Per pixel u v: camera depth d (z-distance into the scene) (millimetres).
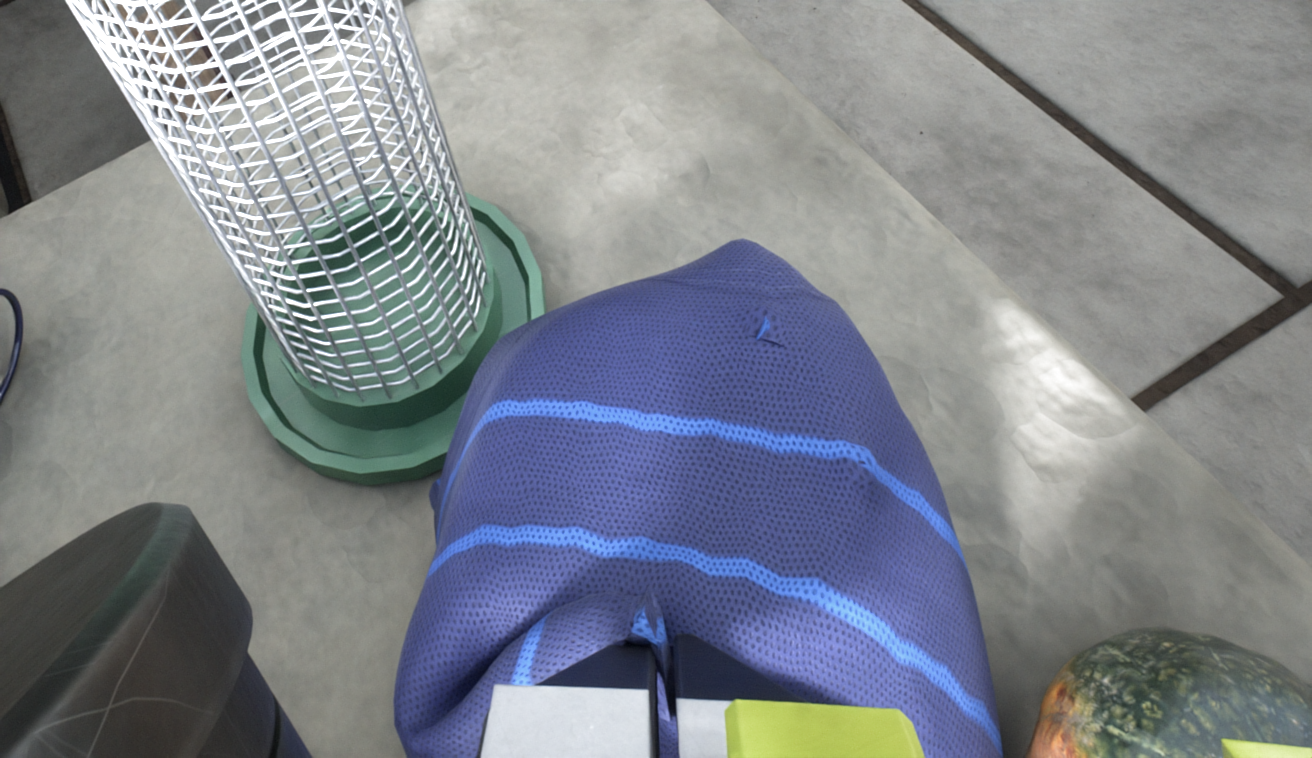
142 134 1545
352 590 335
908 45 1414
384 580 335
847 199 391
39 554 360
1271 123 1262
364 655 323
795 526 249
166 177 452
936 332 355
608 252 393
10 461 383
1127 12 1390
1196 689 245
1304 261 1157
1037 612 303
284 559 345
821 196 393
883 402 271
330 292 391
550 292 387
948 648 253
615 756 161
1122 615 300
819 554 245
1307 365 1094
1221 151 1249
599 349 284
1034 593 306
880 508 254
